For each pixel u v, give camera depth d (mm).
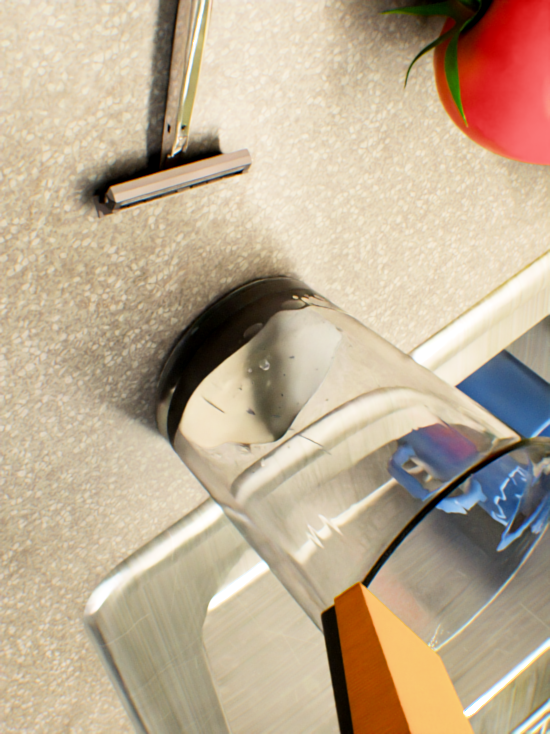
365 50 340
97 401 355
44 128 283
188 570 439
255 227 355
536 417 777
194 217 335
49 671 424
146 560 415
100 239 317
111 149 301
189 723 516
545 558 844
